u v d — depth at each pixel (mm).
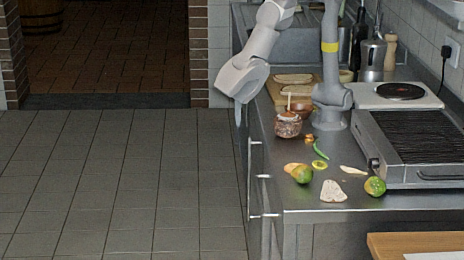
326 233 1726
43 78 5296
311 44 3342
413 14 2704
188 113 4639
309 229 1679
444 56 2288
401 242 1487
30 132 4310
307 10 3680
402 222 1724
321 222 1666
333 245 1742
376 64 2476
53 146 4114
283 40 3326
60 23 6538
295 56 3361
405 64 2777
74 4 7709
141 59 5800
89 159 3949
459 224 1736
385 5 3093
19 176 3743
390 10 3016
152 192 3579
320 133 2093
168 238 3164
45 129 4357
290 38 3324
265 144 2041
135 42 6287
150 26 6842
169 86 5155
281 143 2020
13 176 3743
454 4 1623
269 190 2033
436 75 2441
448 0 1664
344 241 1739
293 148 1987
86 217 3338
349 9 3677
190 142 4185
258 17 1740
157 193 3574
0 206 3436
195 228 3251
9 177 3732
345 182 1789
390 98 2201
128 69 5533
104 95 4955
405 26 2806
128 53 5961
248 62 1749
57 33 6541
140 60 5767
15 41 4609
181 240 3149
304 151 1968
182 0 7987
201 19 4461
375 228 1727
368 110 2058
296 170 1759
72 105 4759
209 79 4642
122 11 7429
